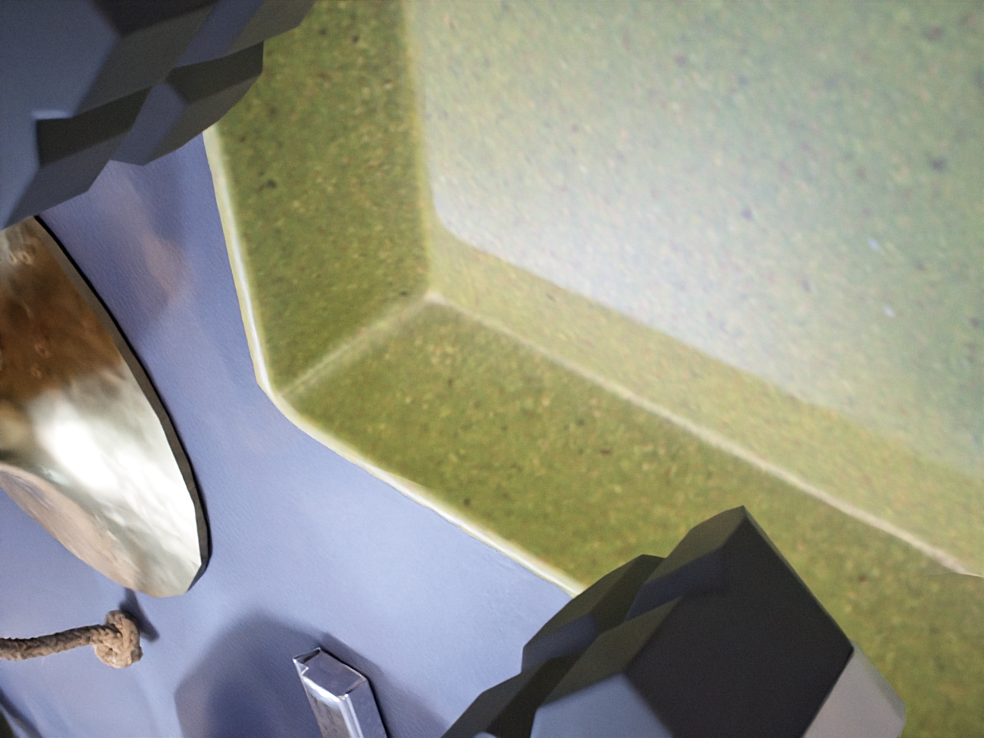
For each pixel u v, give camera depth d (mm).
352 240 131
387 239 132
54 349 223
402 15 116
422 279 136
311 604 222
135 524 248
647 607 73
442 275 135
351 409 138
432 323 137
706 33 96
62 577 322
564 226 118
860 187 95
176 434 221
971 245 92
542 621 172
